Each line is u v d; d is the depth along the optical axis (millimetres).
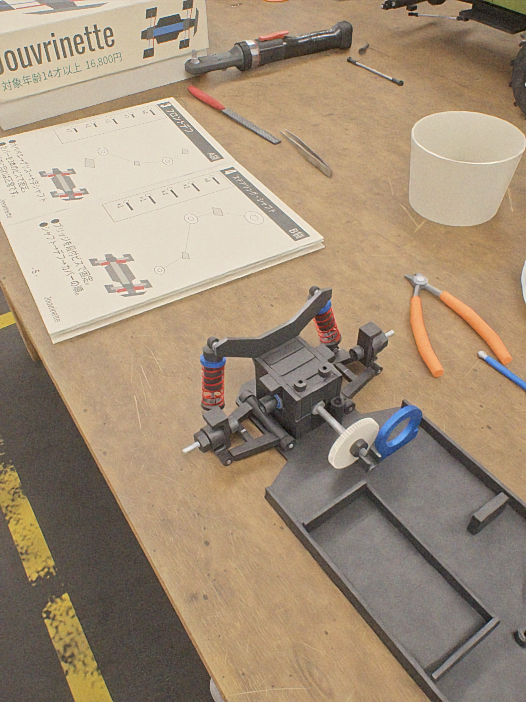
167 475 398
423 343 465
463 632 324
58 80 742
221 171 661
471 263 547
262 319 501
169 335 490
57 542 1160
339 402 402
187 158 682
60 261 550
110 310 497
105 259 550
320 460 401
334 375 397
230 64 827
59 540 1163
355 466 397
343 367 448
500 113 753
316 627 330
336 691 308
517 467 398
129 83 799
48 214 610
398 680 311
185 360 470
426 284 518
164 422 429
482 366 461
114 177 656
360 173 659
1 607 1076
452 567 349
